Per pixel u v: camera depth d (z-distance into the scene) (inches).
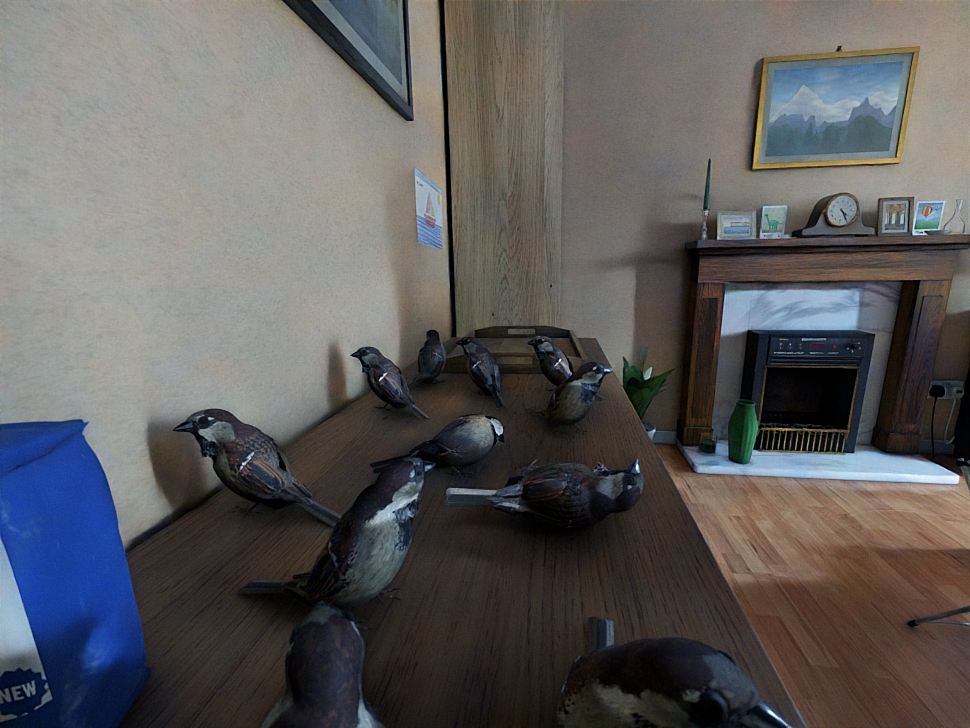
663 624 10.32
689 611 10.70
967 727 35.71
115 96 13.48
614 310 89.02
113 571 8.00
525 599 11.16
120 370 13.76
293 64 22.44
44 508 6.78
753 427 77.58
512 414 25.23
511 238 53.14
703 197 82.27
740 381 88.07
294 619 10.63
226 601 11.25
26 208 11.26
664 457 86.72
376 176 32.86
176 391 15.80
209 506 15.82
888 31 73.06
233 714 8.38
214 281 17.48
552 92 49.02
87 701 7.32
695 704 4.90
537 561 12.60
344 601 9.94
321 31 24.20
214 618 10.70
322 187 25.37
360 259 30.40
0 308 10.77
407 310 40.13
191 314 16.40
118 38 13.54
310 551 13.20
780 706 8.37
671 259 85.44
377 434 22.48
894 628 45.46
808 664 41.53
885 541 59.64
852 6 72.94
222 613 10.86
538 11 47.44
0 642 6.37
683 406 88.99
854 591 50.66
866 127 75.92
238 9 18.56
